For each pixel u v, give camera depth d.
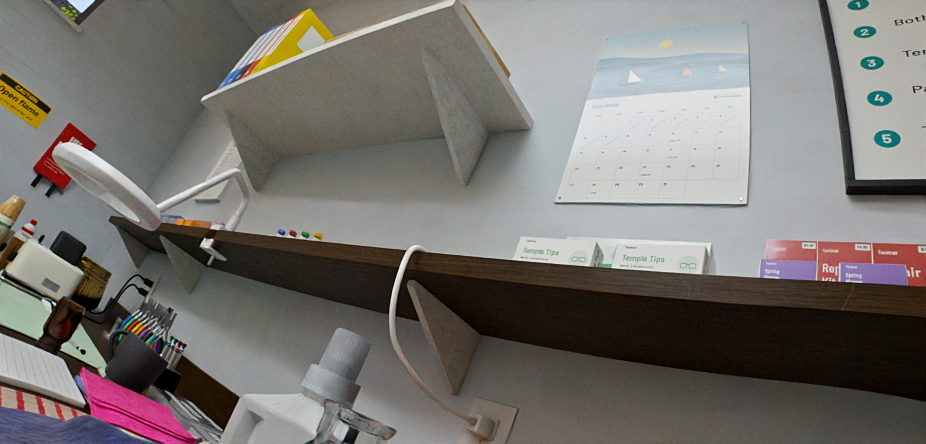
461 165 0.890
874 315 0.270
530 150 0.871
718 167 0.634
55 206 1.897
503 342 0.668
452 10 0.722
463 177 0.895
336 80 0.998
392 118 1.044
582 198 0.738
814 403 0.403
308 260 0.712
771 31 0.718
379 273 0.618
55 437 0.336
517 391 0.611
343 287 0.772
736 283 0.345
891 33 0.569
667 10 0.900
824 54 0.630
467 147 0.903
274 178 1.392
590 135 0.807
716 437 0.444
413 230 0.912
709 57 0.760
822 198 0.520
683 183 0.653
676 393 0.499
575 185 0.761
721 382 0.476
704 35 0.797
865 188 0.477
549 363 0.611
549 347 0.619
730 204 0.593
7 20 1.703
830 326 0.306
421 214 0.927
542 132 0.882
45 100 1.838
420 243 0.880
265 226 1.247
